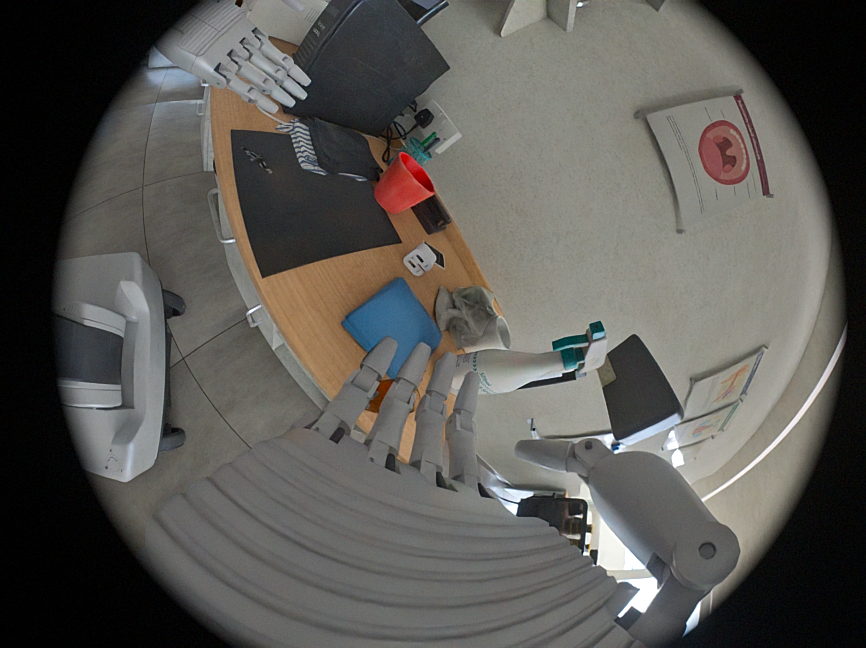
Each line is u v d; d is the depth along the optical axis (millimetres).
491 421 935
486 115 315
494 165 383
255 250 129
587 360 194
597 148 256
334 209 228
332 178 233
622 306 405
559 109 241
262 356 523
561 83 197
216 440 260
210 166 273
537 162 339
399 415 70
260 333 539
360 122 288
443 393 98
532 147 323
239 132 92
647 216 272
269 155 139
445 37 187
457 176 433
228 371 390
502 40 163
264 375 508
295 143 171
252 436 381
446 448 1156
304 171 189
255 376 476
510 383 250
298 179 180
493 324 359
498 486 1472
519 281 515
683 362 346
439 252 450
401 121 387
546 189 365
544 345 579
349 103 218
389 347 95
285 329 147
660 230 267
